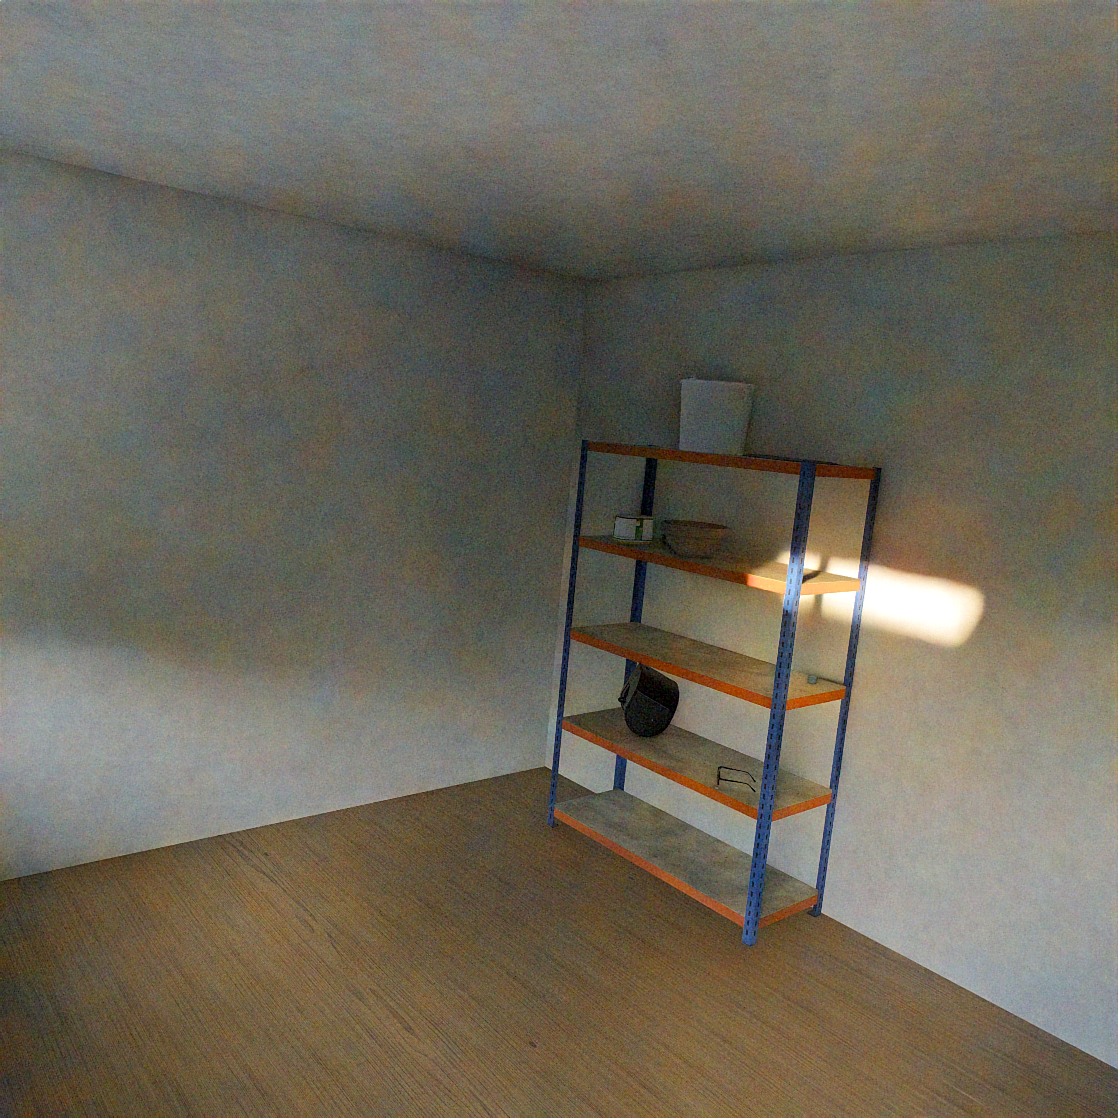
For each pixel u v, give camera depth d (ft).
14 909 10.845
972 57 5.777
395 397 13.755
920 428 11.191
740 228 10.939
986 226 9.857
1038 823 10.241
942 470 10.992
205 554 12.361
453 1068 8.836
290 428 12.817
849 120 7.062
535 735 16.609
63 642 11.436
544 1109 8.409
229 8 6.013
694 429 12.285
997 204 8.988
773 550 12.886
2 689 11.096
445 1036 9.282
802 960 11.224
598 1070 8.983
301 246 12.499
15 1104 7.931
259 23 6.211
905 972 11.158
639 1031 9.623
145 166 10.451
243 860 12.468
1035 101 6.383
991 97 6.381
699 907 12.278
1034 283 10.143
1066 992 10.056
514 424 15.201
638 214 10.685
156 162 10.224
